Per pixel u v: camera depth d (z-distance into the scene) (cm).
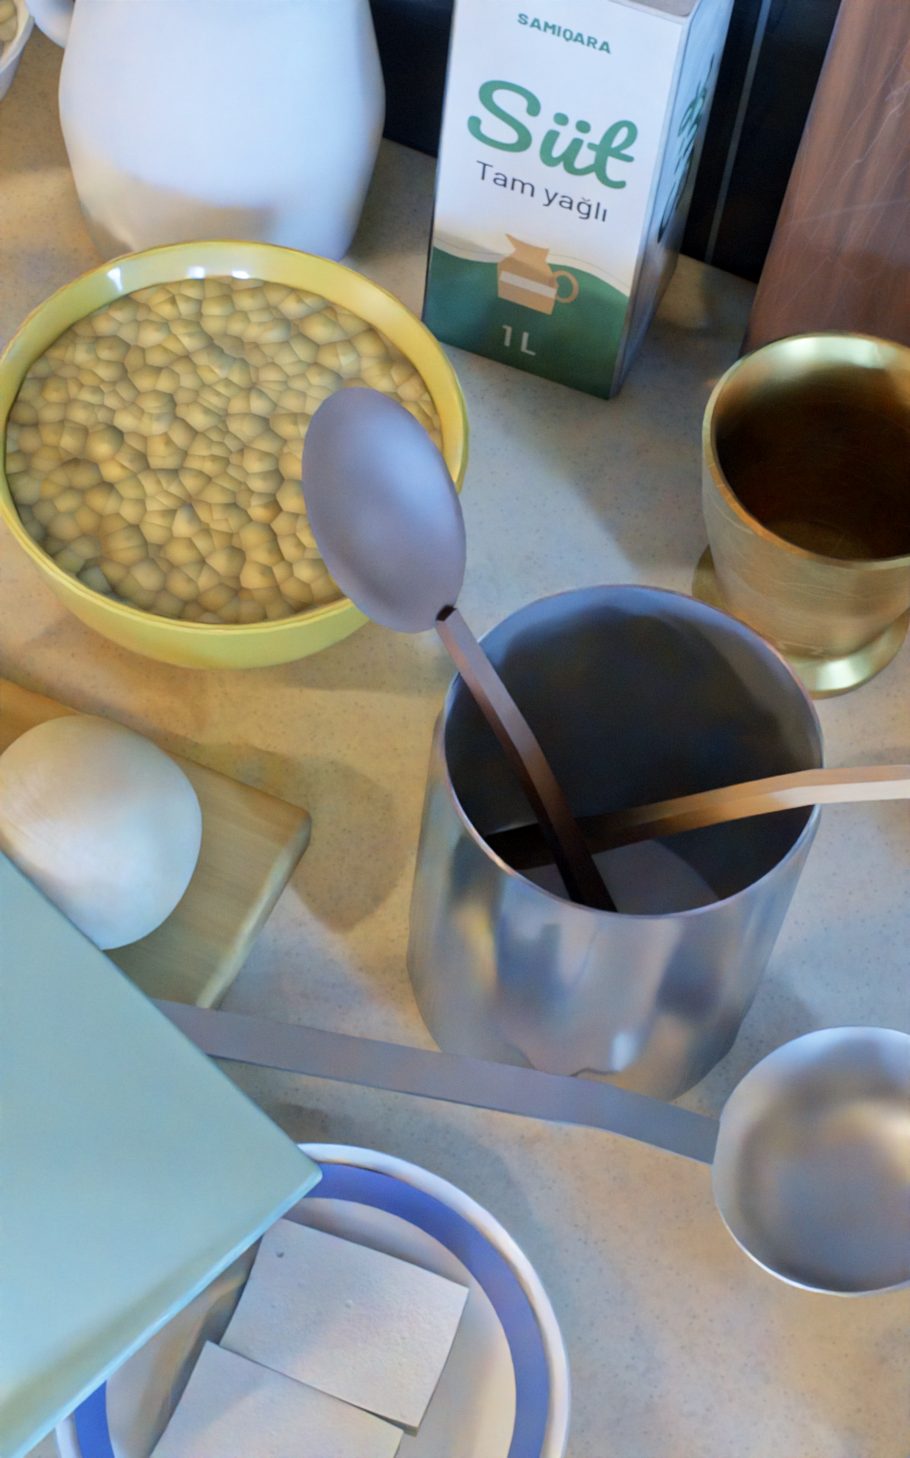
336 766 96.3
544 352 103.8
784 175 103.6
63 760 88.2
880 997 93.2
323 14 95.7
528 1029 85.2
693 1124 87.0
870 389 96.3
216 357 96.5
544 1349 84.5
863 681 98.5
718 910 78.8
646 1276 87.9
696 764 90.7
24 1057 84.0
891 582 91.4
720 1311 87.5
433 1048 91.3
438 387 96.0
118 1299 80.8
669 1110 86.9
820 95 93.7
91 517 92.8
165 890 88.4
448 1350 84.2
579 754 92.1
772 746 86.2
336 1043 87.5
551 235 98.6
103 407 95.0
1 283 105.8
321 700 97.6
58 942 85.7
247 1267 86.4
